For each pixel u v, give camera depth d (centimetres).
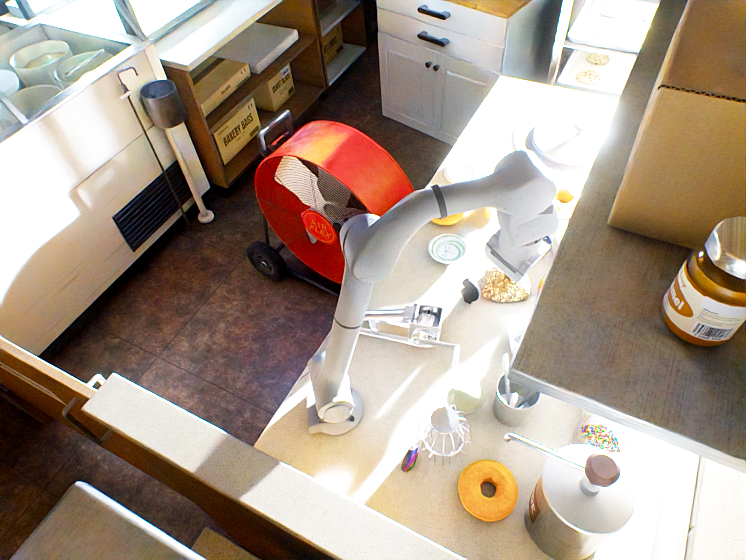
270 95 302.2
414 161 293.1
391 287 123.4
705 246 42.6
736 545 62.8
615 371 46.9
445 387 106.5
